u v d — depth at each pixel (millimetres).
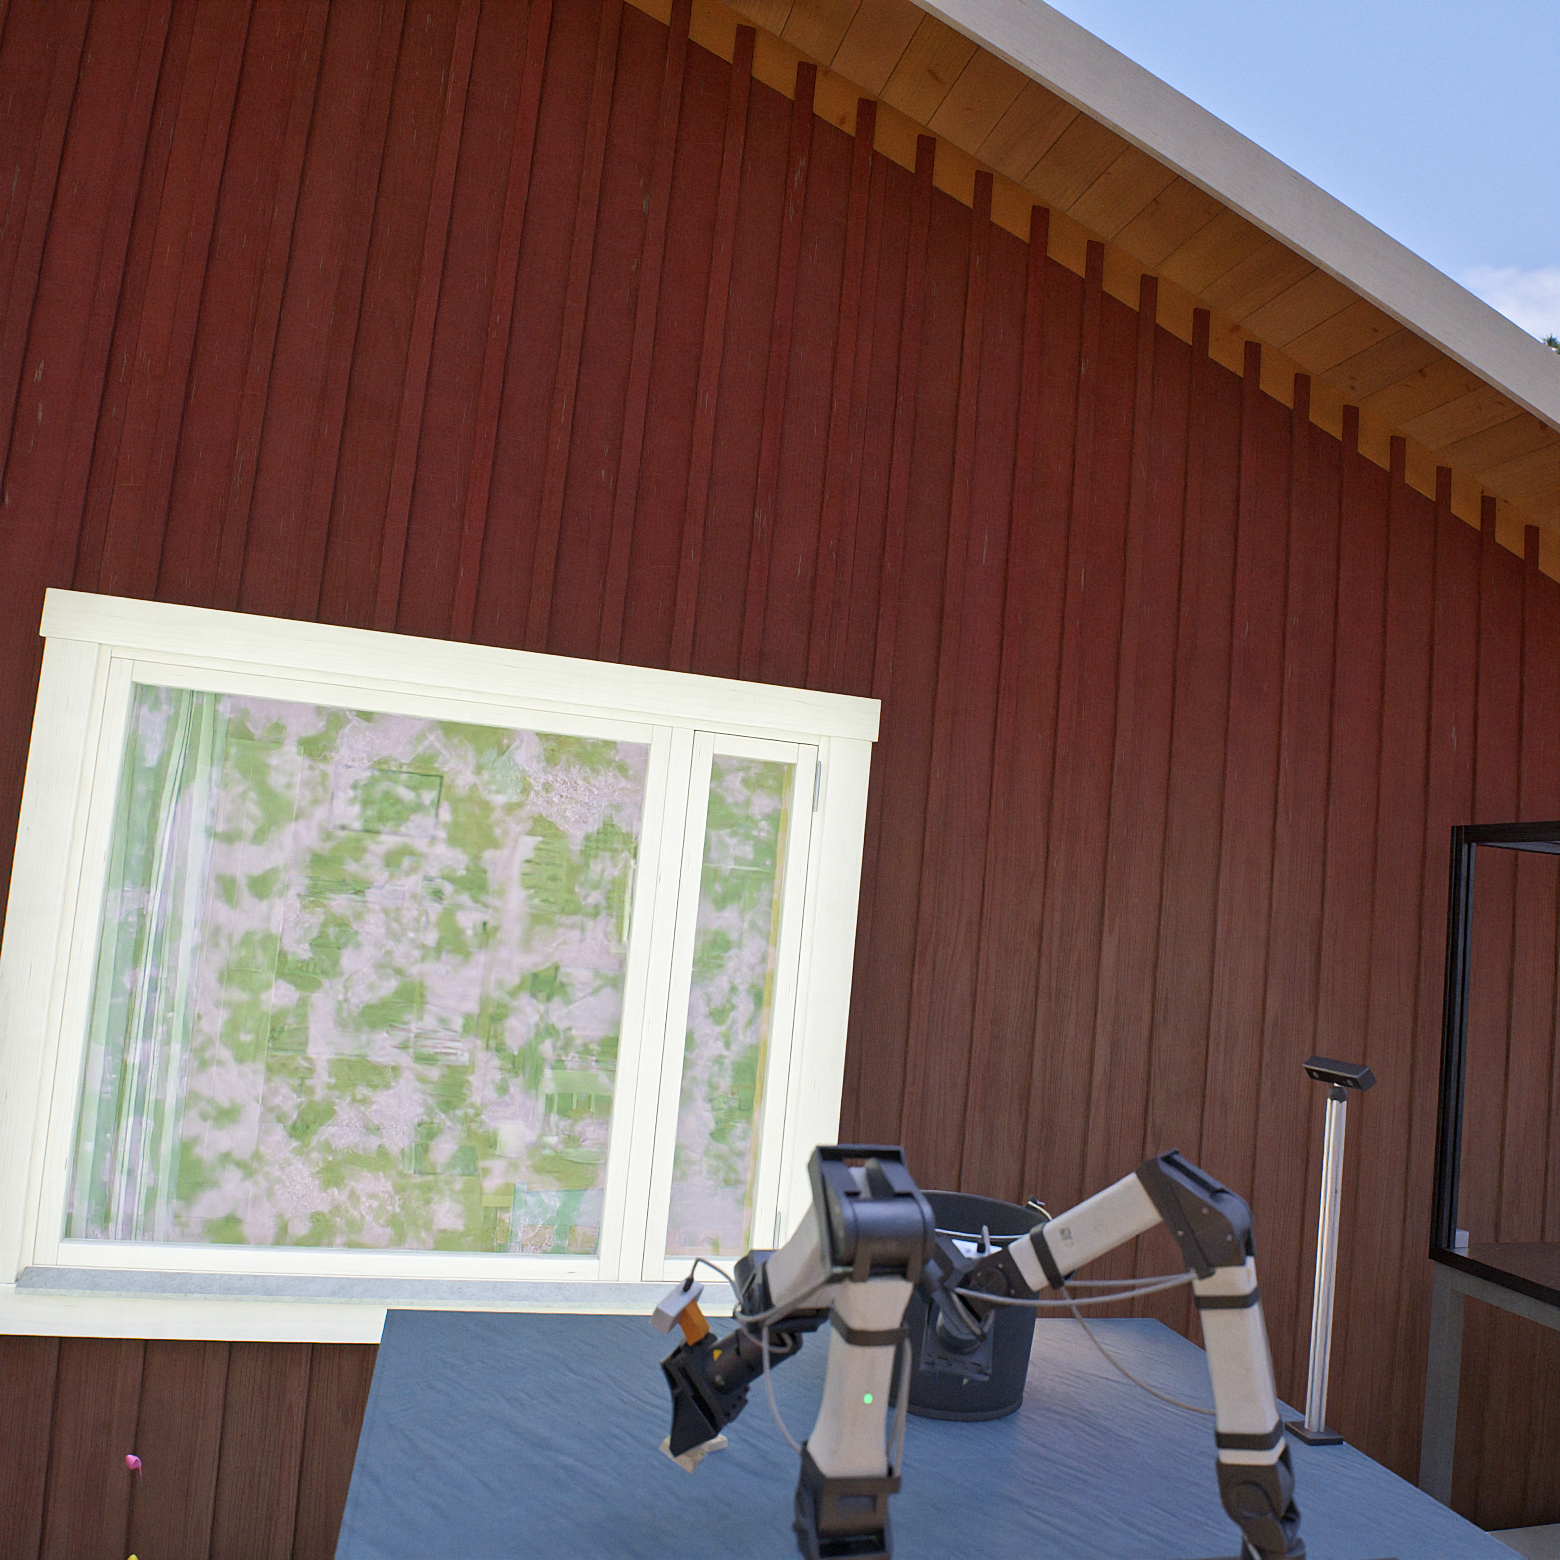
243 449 2354
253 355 2370
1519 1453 2992
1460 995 2810
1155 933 2813
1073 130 2623
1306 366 3025
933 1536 1412
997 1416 1770
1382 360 2886
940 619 2725
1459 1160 2781
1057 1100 2721
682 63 2643
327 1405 2288
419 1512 1356
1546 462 2967
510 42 2558
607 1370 1825
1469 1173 2988
